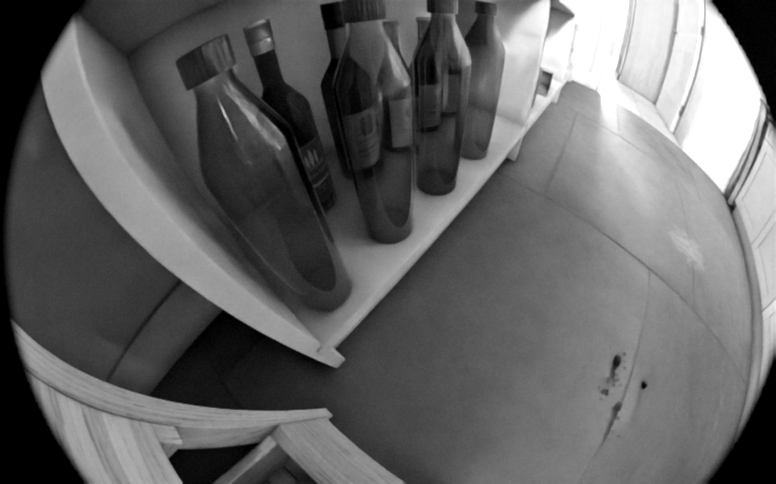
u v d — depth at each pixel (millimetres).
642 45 1016
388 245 352
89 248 150
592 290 401
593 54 977
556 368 329
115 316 213
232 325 406
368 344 386
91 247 154
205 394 318
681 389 207
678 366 245
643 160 676
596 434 238
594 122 830
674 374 239
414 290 438
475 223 516
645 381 263
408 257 339
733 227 414
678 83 730
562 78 803
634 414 232
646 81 1275
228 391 330
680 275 373
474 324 394
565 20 579
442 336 387
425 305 420
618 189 568
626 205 529
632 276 403
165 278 298
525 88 465
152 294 281
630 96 1295
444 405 321
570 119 821
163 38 126
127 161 52
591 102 992
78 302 134
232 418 120
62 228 94
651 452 155
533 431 274
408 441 290
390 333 395
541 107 617
